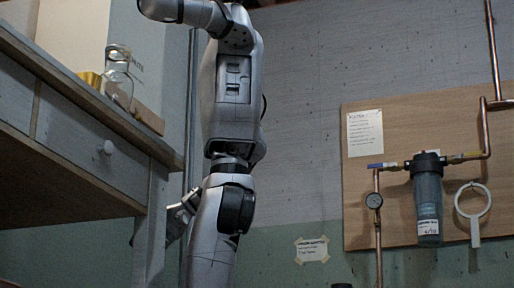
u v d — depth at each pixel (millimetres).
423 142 3390
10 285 1559
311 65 3726
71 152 1690
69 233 2708
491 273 3127
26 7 2629
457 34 3516
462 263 3181
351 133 3519
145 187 1966
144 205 1951
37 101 1601
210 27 1876
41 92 1616
